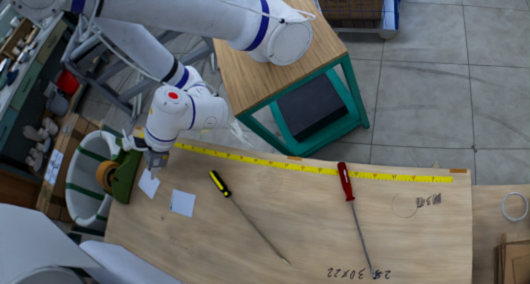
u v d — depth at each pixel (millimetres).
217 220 569
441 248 569
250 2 592
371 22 1787
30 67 873
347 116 1454
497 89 1733
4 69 653
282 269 522
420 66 1823
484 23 2055
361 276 528
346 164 681
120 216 513
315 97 1401
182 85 643
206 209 581
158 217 542
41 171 931
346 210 615
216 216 575
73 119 698
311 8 1075
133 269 343
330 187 645
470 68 1821
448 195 641
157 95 506
